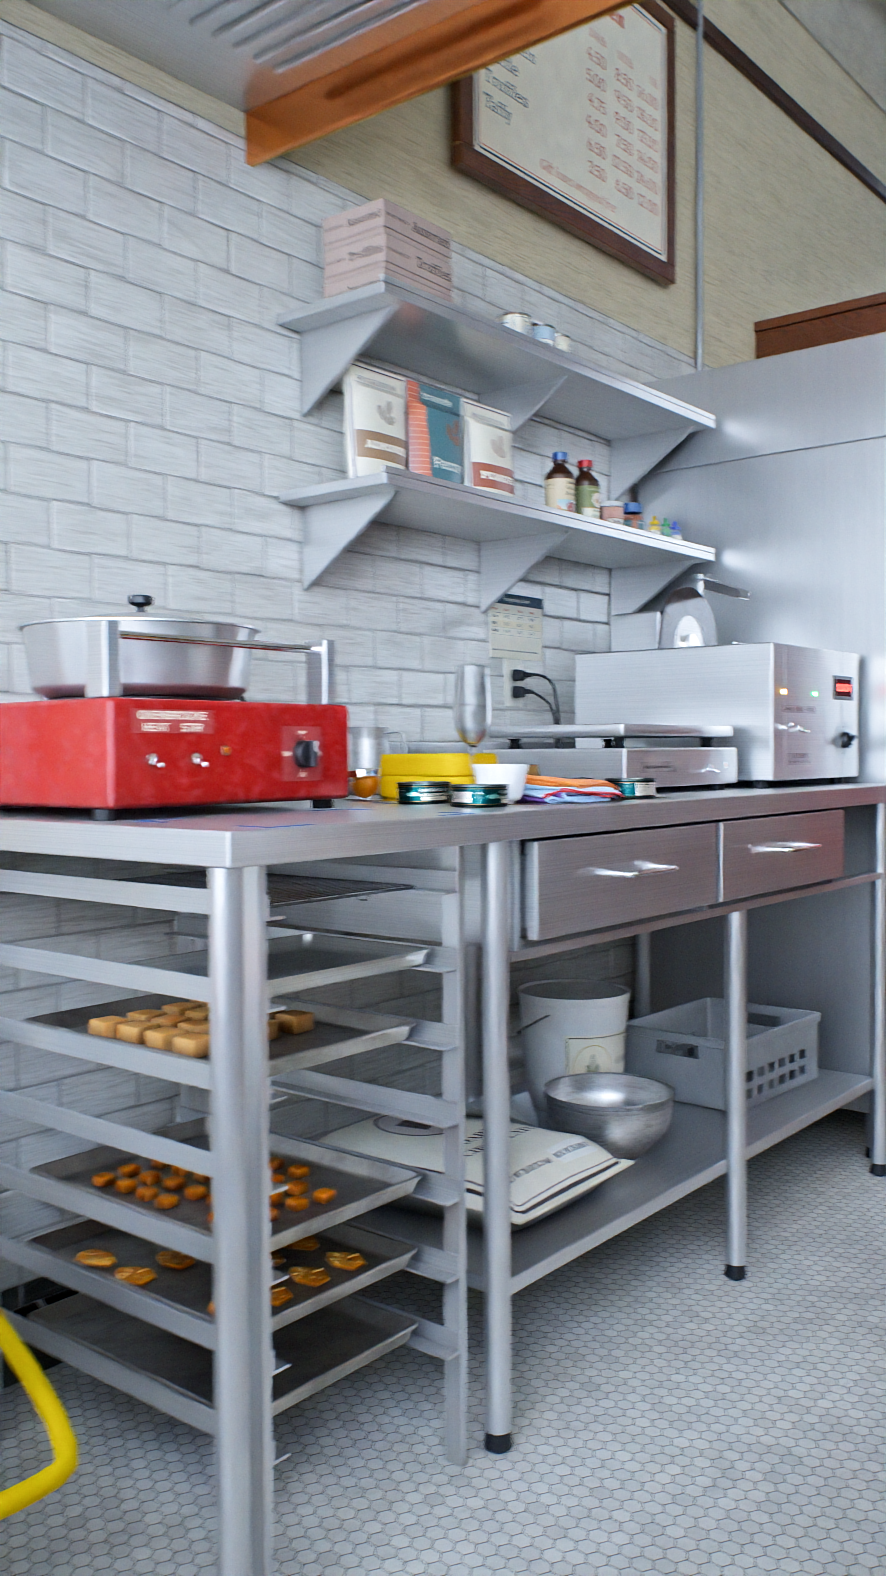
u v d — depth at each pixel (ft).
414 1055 8.954
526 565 9.168
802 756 8.916
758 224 13.003
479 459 8.785
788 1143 10.407
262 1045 4.754
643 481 10.968
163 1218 5.252
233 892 4.513
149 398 7.101
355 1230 6.035
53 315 6.615
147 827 4.683
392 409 8.063
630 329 11.085
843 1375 6.559
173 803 5.265
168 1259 5.831
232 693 5.853
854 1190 9.294
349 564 8.371
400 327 7.888
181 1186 5.804
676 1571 5.006
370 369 8.016
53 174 6.604
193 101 7.311
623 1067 8.892
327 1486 5.599
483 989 5.802
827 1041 10.065
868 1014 9.851
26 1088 6.560
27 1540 5.229
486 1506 5.444
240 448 7.632
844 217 14.740
